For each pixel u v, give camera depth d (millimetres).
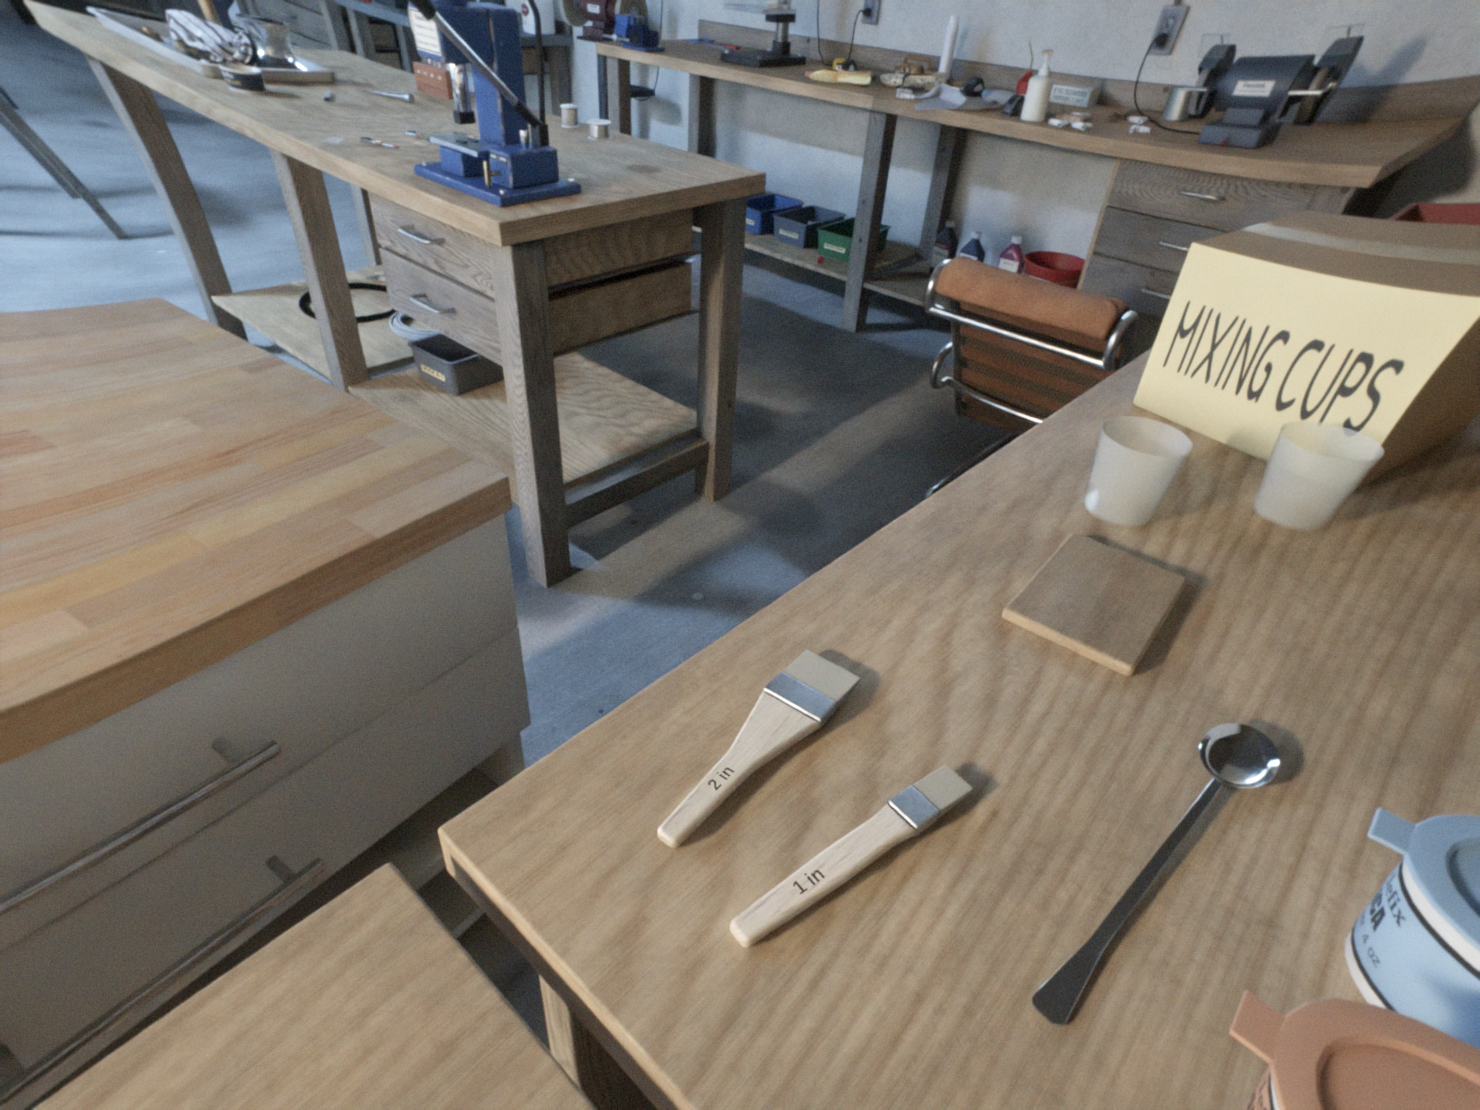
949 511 856
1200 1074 440
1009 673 668
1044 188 3544
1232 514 884
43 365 915
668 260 2068
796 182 4357
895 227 4080
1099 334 1803
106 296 3434
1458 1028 442
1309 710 656
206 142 5511
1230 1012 466
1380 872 546
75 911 655
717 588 2186
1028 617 707
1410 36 2771
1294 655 708
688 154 2139
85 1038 663
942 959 476
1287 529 867
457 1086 411
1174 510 884
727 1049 431
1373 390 884
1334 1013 381
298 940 463
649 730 596
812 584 744
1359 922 493
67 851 628
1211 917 509
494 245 1672
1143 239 2773
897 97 3134
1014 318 2069
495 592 873
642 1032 435
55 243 3806
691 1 4347
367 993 443
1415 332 849
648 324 2125
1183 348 1016
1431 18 2745
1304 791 592
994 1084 426
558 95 5119
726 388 2326
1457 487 953
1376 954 471
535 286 1719
